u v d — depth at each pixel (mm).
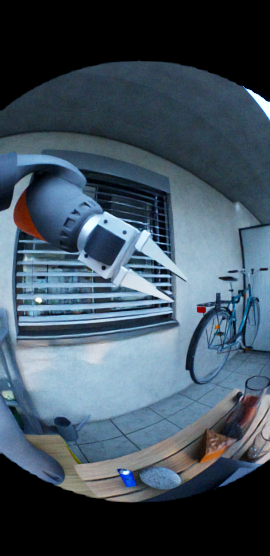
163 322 1439
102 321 1159
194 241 1697
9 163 119
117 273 258
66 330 1088
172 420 1063
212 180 1892
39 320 924
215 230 1959
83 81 267
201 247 1760
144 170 1378
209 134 990
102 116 814
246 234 2311
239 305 2302
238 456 119
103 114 788
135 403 1255
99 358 1115
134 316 1299
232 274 2165
